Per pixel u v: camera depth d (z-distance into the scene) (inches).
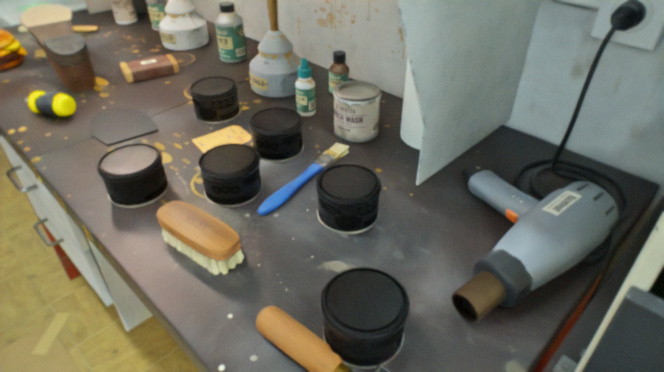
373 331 17.10
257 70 36.31
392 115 34.58
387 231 24.44
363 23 36.24
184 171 28.90
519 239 20.25
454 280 21.73
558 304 20.60
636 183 27.71
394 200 26.51
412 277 21.89
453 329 19.58
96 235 24.31
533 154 30.27
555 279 21.76
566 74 29.78
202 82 34.24
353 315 17.54
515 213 23.33
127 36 48.48
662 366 12.24
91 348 59.05
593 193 21.59
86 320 62.46
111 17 53.58
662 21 23.89
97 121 33.59
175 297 21.00
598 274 22.79
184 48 45.19
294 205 26.19
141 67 39.37
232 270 22.29
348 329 17.00
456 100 26.48
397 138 31.95
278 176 28.43
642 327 12.17
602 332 13.87
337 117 31.23
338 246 23.56
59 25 39.53
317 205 26.18
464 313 19.86
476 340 19.15
